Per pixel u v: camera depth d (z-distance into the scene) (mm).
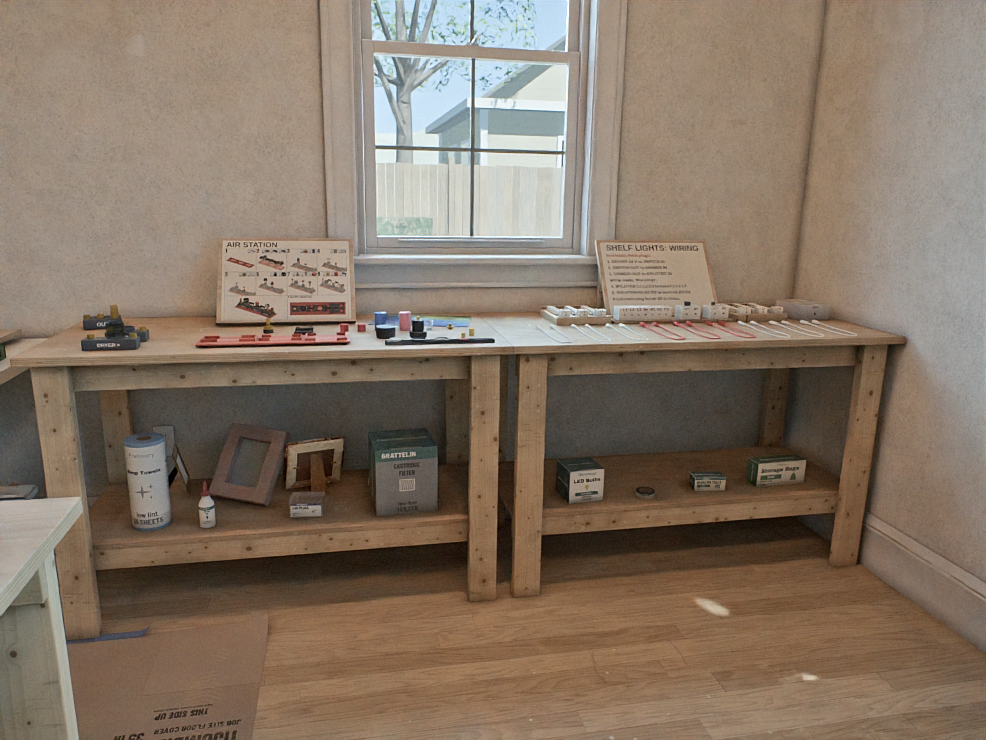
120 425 2580
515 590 2449
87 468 2681
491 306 2848
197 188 2538
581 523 2484
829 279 2869
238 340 2155
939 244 2340
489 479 2336
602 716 1904
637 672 2083
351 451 2869
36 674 1046
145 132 2466
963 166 2241
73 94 2398
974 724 1900
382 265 2705
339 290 2543
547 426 3014
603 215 2839
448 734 1831
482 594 2427
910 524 2497
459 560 2702
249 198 2580
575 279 2881
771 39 2828
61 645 1064
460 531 2399
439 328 2475
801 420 3072
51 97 2387
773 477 2702
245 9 2441
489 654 2153
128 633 2221
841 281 2801
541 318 2714
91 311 2561
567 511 2462
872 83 2607
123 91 2425
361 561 2681
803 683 2049
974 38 2188
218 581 2527
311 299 2514
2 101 2362
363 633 2244
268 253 2538
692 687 2024
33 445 2625
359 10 2580
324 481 2557
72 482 2077
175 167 2509
